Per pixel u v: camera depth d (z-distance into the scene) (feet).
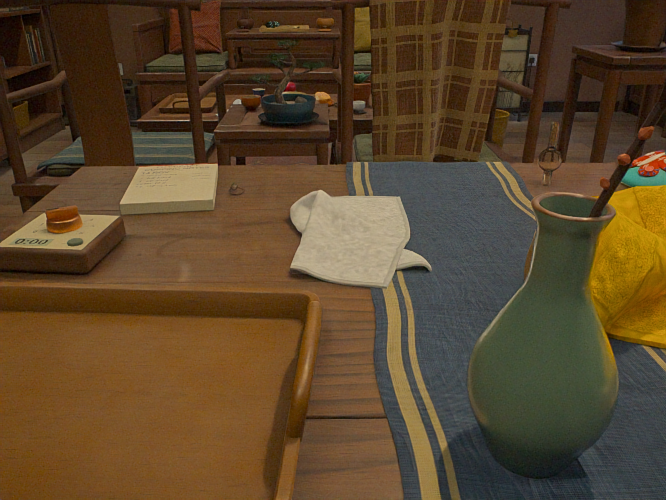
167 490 1.000
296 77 12.387
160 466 1.049
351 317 1.541
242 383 1.262
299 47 14.364
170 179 2.450
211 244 1.965
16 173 5.817
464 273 1.760
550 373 0.913
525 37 13.526
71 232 1.843
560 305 0.913
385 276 1.720
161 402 1.206
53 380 1.274
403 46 5.246
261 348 1.380
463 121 5.557
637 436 1.136
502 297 1.628
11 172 10.763
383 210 2.207
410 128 5.560
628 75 5.506
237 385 1.255
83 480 1.020
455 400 1.233
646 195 1.686
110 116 5.653
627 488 1.021
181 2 5.123
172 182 2.414
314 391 1.267
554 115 14.949
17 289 1.527
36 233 1.837
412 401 1.228
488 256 1.866
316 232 1.920
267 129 5.657
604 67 5.676
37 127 12.462
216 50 13.779
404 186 2.489
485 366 0.983
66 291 1.520
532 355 0.924
